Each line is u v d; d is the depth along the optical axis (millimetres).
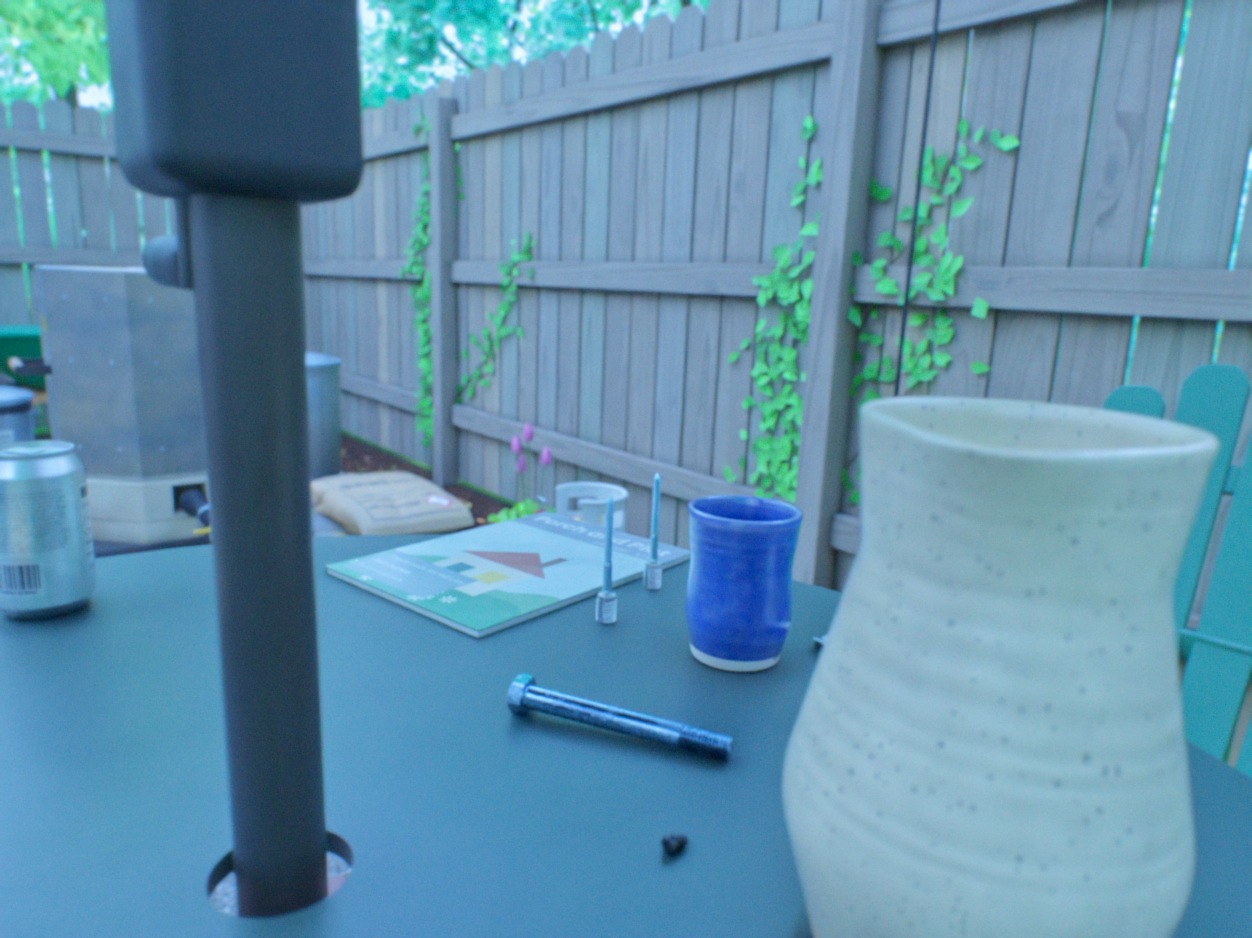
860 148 2100
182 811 414
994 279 1892
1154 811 268
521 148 3389
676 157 2694
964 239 1977
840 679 307
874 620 296
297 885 362
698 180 2631
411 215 4193
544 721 511
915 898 274
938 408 348
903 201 2090
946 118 1981
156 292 2339
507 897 365
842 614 319
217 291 305
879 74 2090
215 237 301
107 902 353
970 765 267
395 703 526
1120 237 1719
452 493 3936
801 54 2233
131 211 4979
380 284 4568
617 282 2930
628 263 2875
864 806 287
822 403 2235
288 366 320
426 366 4219
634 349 2958
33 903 351
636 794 442
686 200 2680
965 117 1944
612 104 2867
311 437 3764
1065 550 254
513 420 3643
